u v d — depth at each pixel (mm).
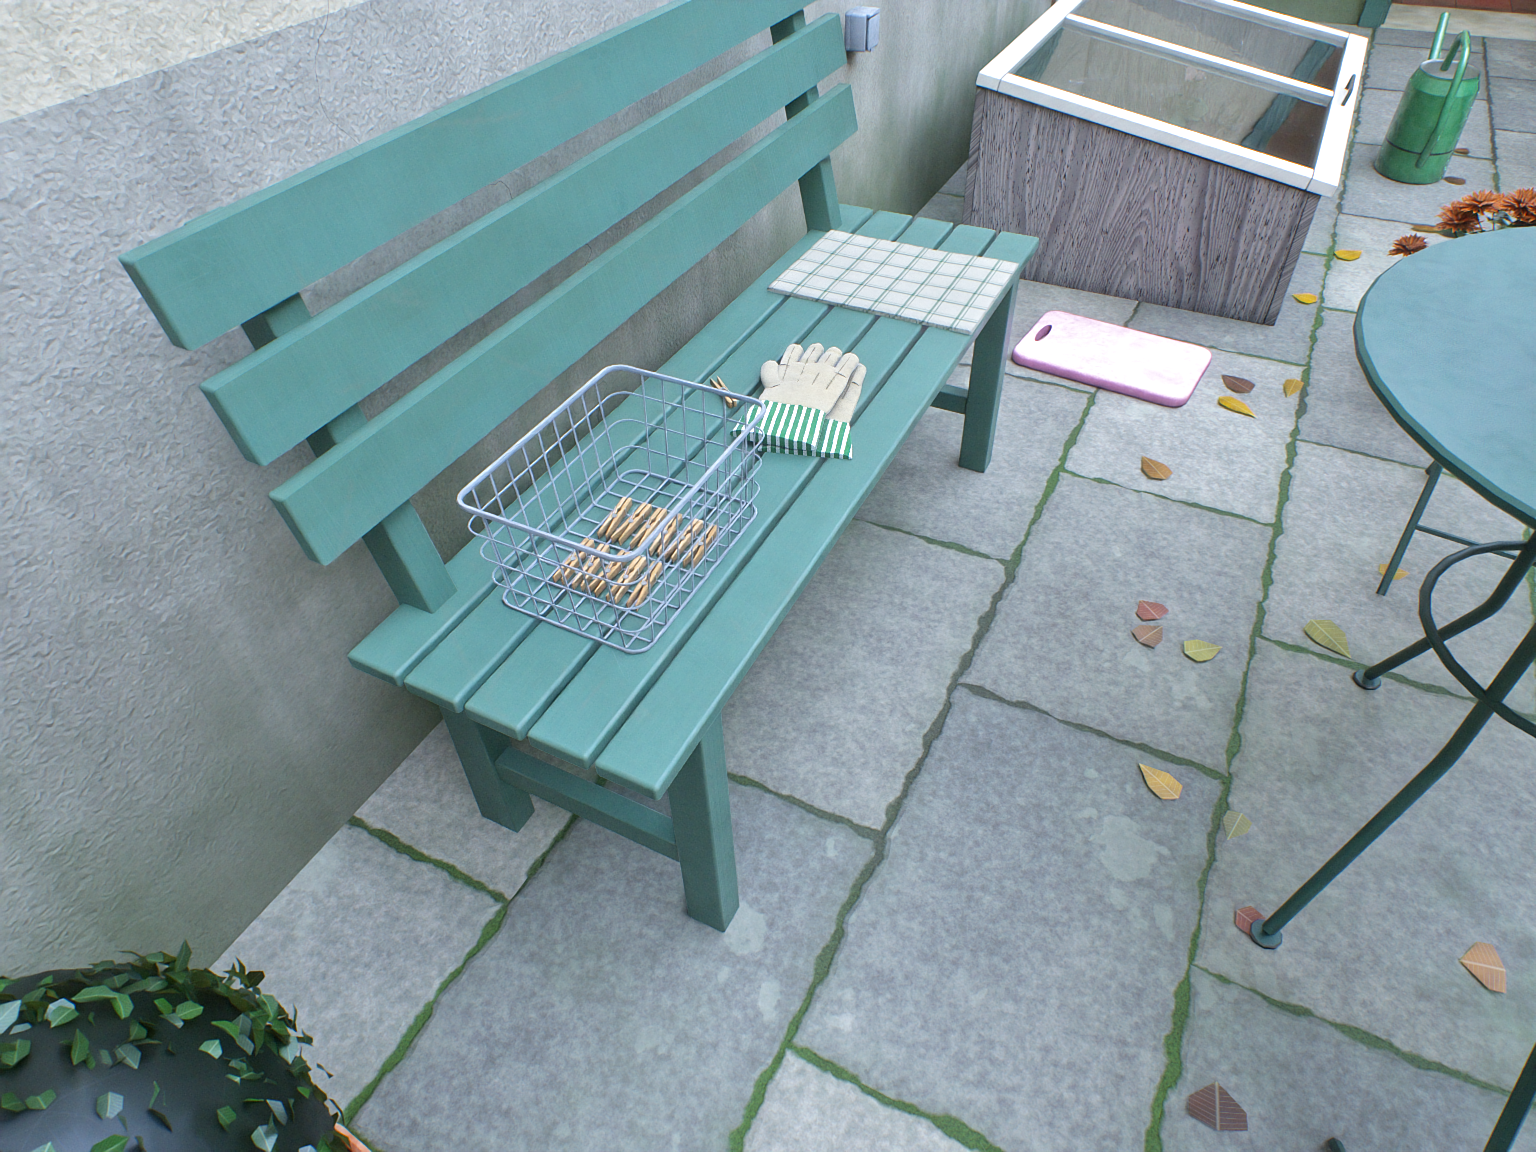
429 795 1423
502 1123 1096
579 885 1310
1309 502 1852
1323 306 2404
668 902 1288
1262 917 1242
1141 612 1647
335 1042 1167
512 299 1386
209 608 1083
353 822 1393
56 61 797
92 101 829
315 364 893
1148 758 1433
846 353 1476
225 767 1169
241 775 1195
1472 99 2789
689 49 1311
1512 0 4423
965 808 1380
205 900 1201
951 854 1327
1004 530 1819
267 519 1118
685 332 1856
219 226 803
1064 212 2398
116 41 832
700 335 1510
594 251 1525
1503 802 1360
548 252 1131
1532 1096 729
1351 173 3009
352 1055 1155
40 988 579
